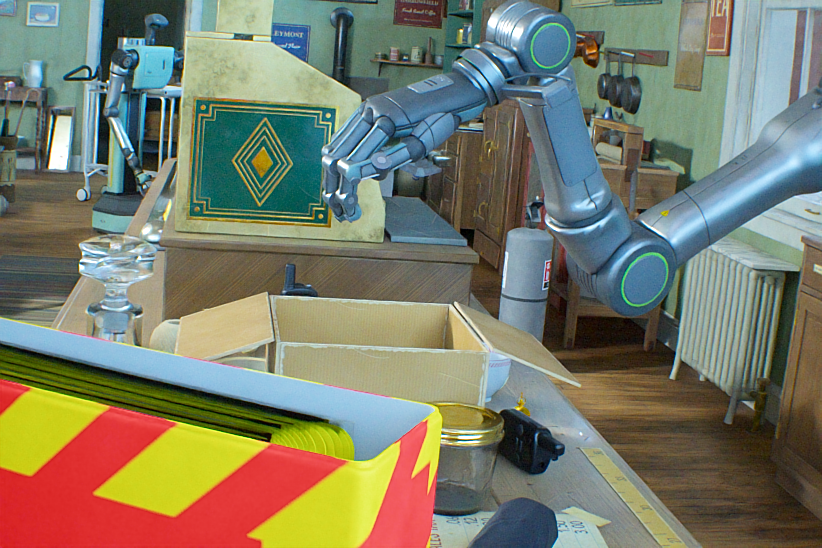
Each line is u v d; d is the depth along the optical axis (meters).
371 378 1.077
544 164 1.268
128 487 0.281
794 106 1.455
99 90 8.646
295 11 10.529
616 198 1.320
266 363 1.236
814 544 3.287
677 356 5.024
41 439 0.289
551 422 1.315
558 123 1.228
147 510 0.280
